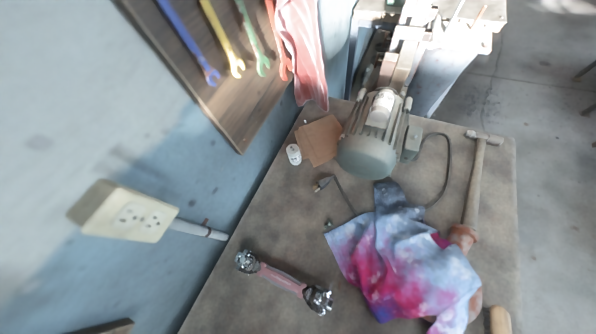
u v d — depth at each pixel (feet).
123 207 0.766
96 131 0.729
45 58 0.572
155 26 0.738
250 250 1.583
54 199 0.682
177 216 1.212
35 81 0.569
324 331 1.330
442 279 1.169
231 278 1.554
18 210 0.615
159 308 1.315
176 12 0.789
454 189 1.674
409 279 1.249
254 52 1.289
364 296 1.336
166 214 0.957
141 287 1.130
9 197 0.591
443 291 1.146
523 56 6.062
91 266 0.855
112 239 0.901
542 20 6.748
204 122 1.178
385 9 2.906
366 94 1.679
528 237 3.802
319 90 1.930
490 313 1.203
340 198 1.757
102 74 0.696
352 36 3.400
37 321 0.743
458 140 1.889
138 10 0.678
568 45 6.054
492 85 5.671
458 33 2.018
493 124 5.065
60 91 0.618
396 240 1.433
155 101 0.886
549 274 3.500
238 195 1.795
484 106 5.361
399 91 2.072
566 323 3.180
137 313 1.161
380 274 1.384
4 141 0.552
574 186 4.135
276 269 1.466
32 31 0.538
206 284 1.555
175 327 1.542
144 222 0.864
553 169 4.351
